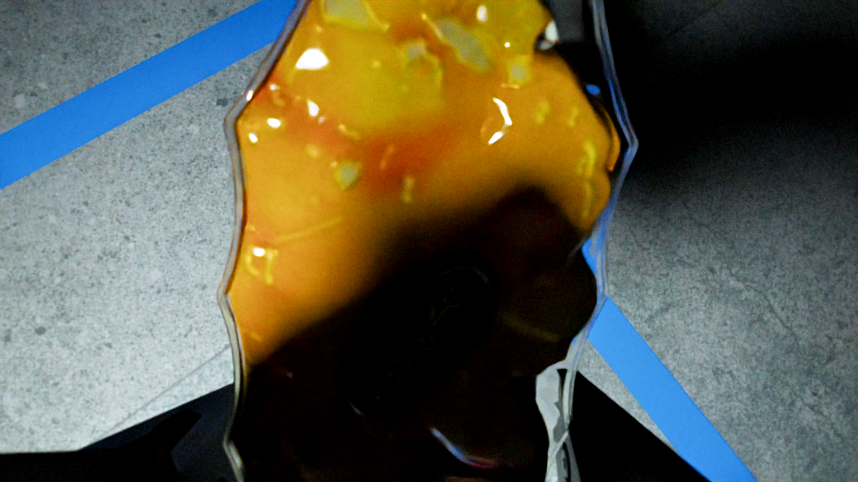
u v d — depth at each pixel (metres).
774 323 0.422
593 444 0.126
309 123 0.091
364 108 0.091
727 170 0.448
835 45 0.497
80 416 0.333
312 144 0.092
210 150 0.384
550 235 0.103
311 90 0.090
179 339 0.352
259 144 0.091
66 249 0.354
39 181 0.361
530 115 0.094
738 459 0.392
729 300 0.421
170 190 0.373
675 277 0.418
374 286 0.104
